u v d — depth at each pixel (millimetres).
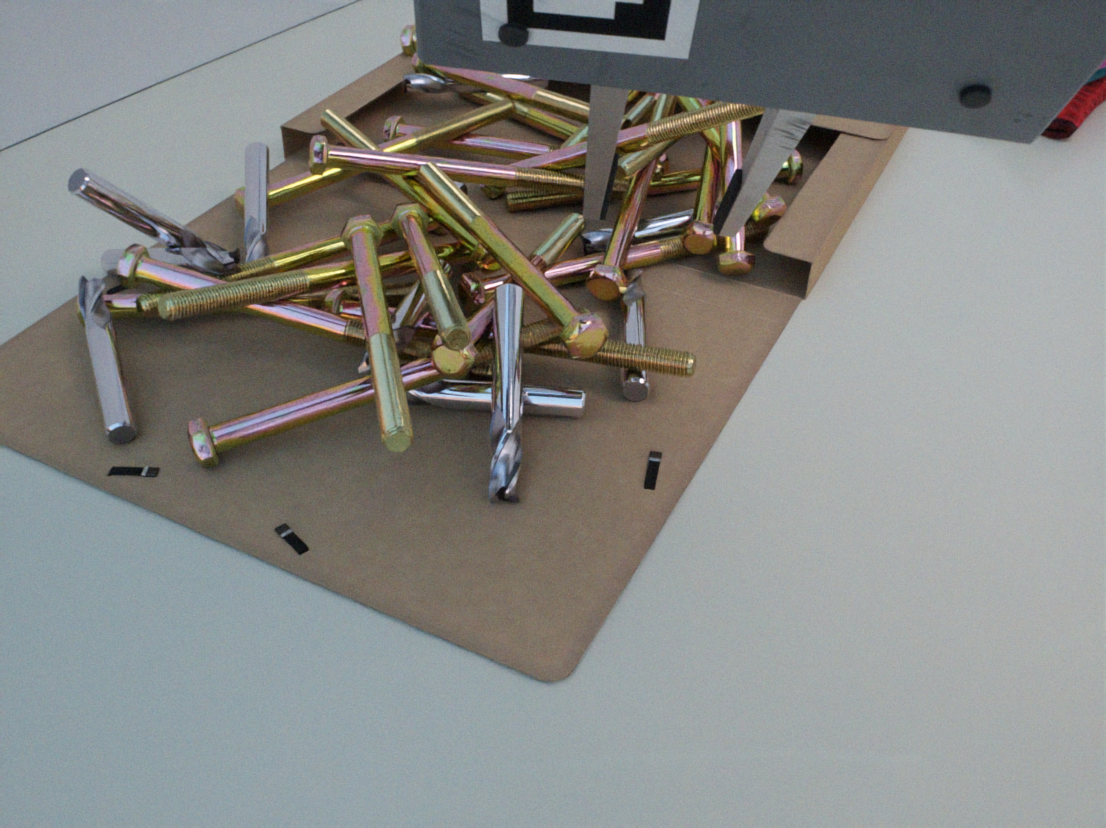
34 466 345
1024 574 315
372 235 396
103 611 300
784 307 419
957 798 259
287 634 295
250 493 335
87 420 360
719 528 328
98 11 530
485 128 536
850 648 294
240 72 589
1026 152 528
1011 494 341
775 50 214
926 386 383
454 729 273
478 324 352
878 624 300
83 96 542
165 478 339
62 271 433
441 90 539
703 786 261
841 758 267
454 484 339
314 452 350
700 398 375
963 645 295
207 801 256
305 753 267
